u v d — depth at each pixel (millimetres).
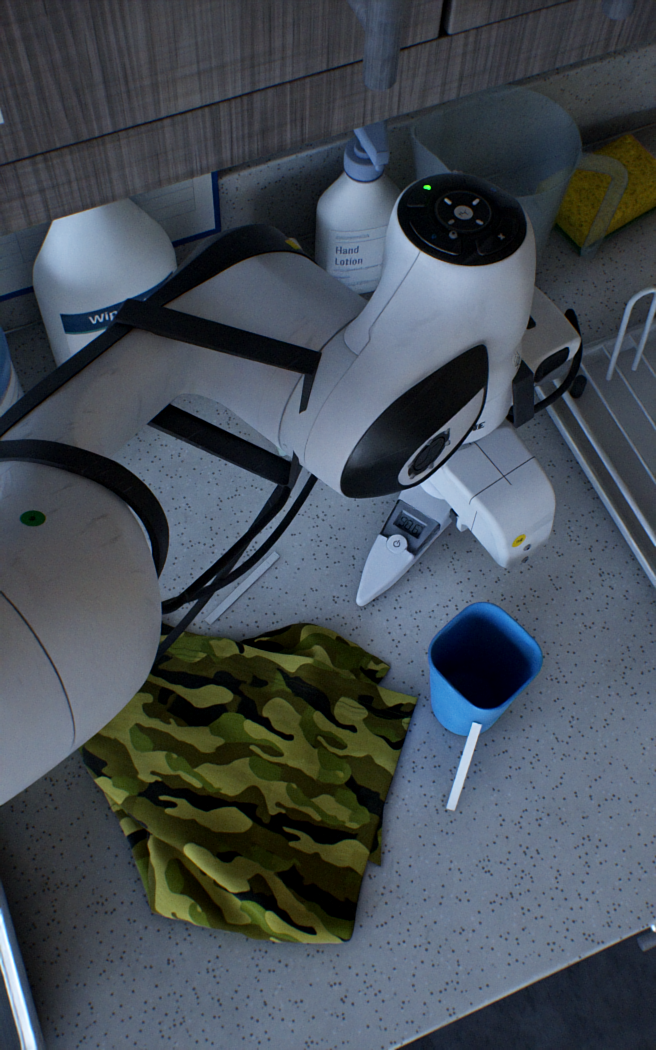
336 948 800
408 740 864
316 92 470
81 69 412
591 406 989
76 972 788
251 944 799
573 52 513
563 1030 1631
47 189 455
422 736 866
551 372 841
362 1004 786
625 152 1075
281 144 487
